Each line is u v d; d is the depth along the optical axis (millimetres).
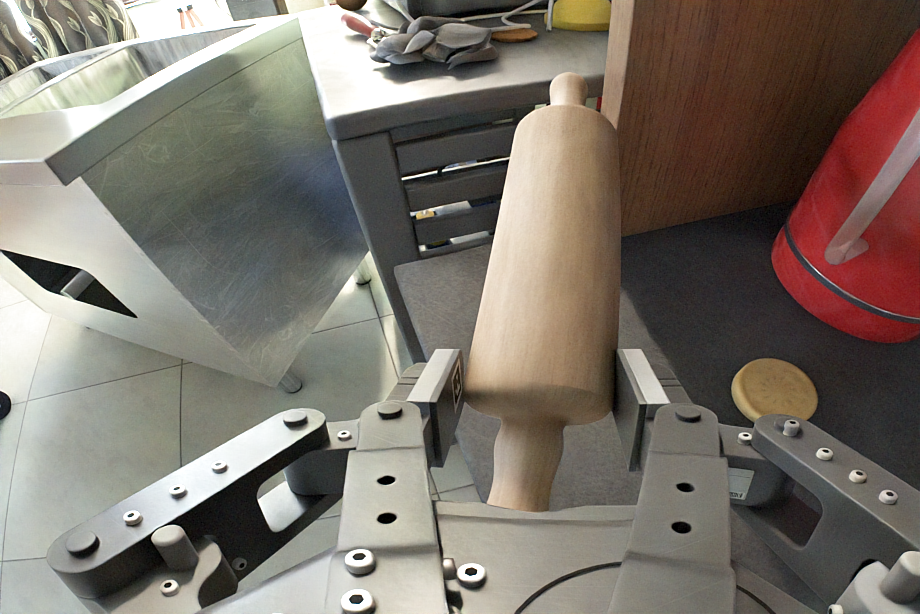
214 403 1188
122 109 508
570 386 113
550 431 120
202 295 762
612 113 230
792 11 185
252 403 1181
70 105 791
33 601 795
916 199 164
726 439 82
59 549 51
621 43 195
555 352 117
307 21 582
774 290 272
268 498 92
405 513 58
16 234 760
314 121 925
